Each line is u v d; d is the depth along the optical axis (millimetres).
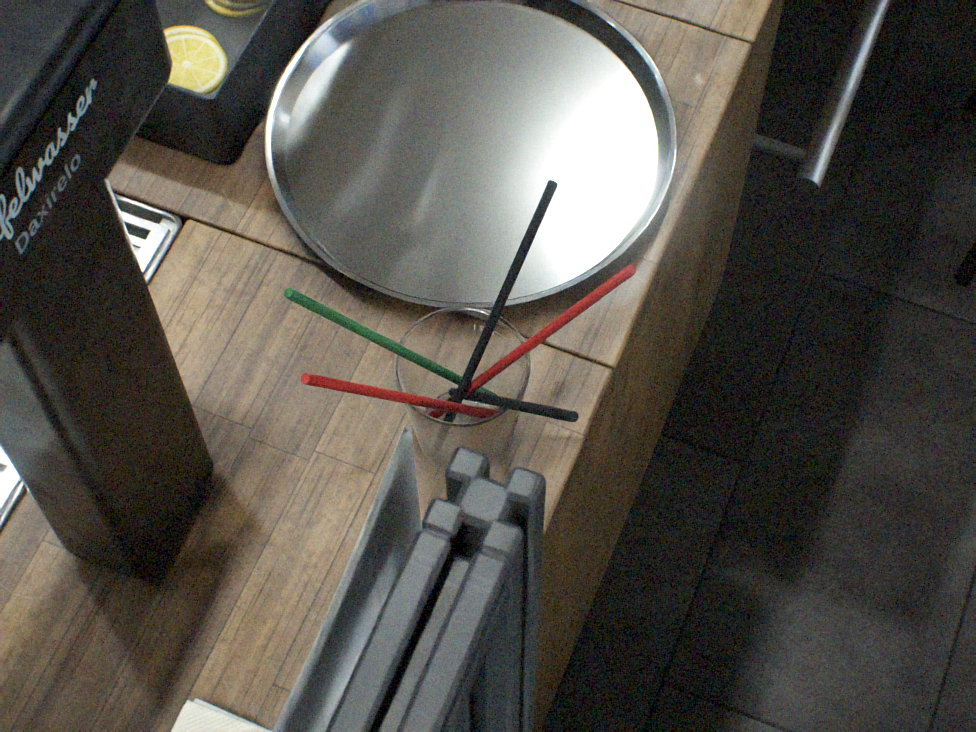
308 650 963
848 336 2120
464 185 1116
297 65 1148
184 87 1126
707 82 1162
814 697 1893
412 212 1106
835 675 1905
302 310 1073
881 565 1970
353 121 1142
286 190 1107
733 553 1977
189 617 972
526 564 360
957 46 2347
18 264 686
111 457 849
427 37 1177
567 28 1181
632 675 1905
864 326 2127
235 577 984
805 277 2162
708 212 1591
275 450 1025
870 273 2166
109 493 868
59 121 677
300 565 988
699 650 1919
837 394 2080
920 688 1898
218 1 1178
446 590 327
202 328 1066
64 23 675
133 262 795
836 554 1977
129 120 738
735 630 1931
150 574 971
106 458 844
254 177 1123
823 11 2377
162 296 1078
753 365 2100
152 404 878
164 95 1077
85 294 756
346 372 1051
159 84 755
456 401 982
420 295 1075
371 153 1129
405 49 1172
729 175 1666
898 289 2154
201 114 1079
